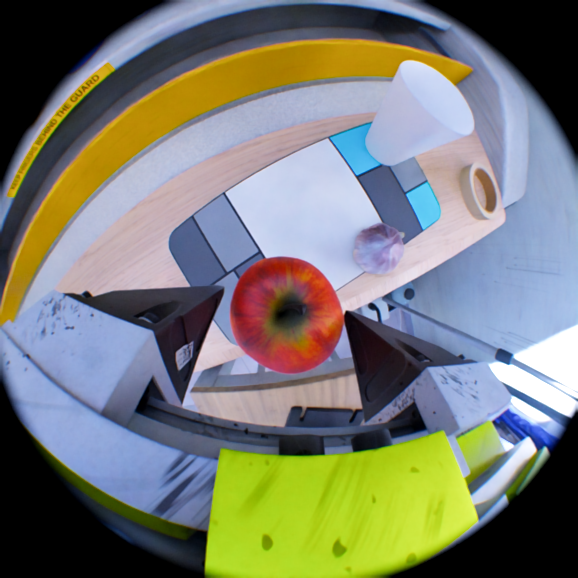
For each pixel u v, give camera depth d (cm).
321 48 10.7
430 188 20.2
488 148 19.6
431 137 10.4
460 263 61.9
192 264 19.5
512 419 28.0
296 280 8.7
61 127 12.3
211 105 15.3
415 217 20.6
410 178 19.8
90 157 10.8
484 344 34.9
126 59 6.6
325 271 20.8
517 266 34.4
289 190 19.2
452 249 22.2
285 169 18.8
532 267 28.5
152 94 9.6
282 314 9.1
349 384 24.9
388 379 5.7
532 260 28.0
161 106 11.6
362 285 21.7
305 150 18.6
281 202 19.3
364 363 7.5
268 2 6.4
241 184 18.7
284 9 12.9
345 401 25.4
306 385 24.3
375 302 99.2
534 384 27.5
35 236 11.1
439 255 22.1
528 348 32.3
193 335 5.9
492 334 51.0
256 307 8.6
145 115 11.4
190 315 5.4
